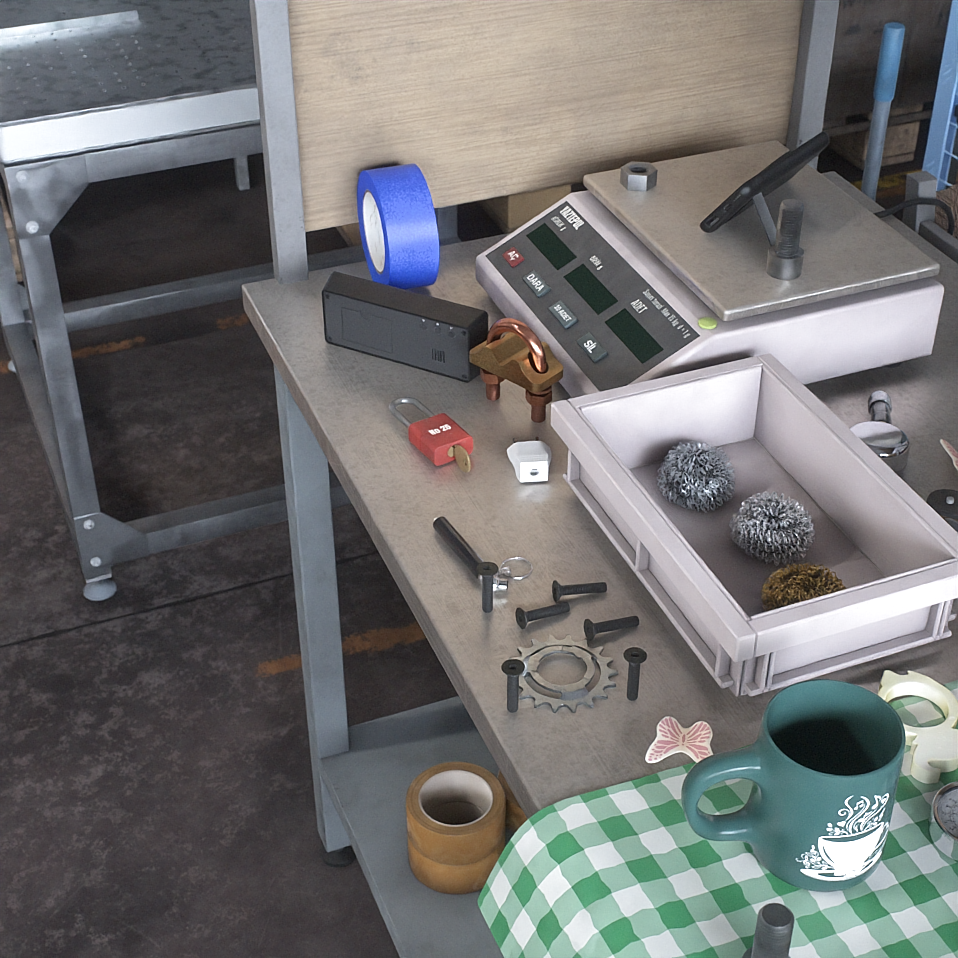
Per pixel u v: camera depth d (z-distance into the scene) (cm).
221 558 250.3
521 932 97.9
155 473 268.7
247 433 278.3
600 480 118.7
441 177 157.8
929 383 140.8
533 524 124.4
